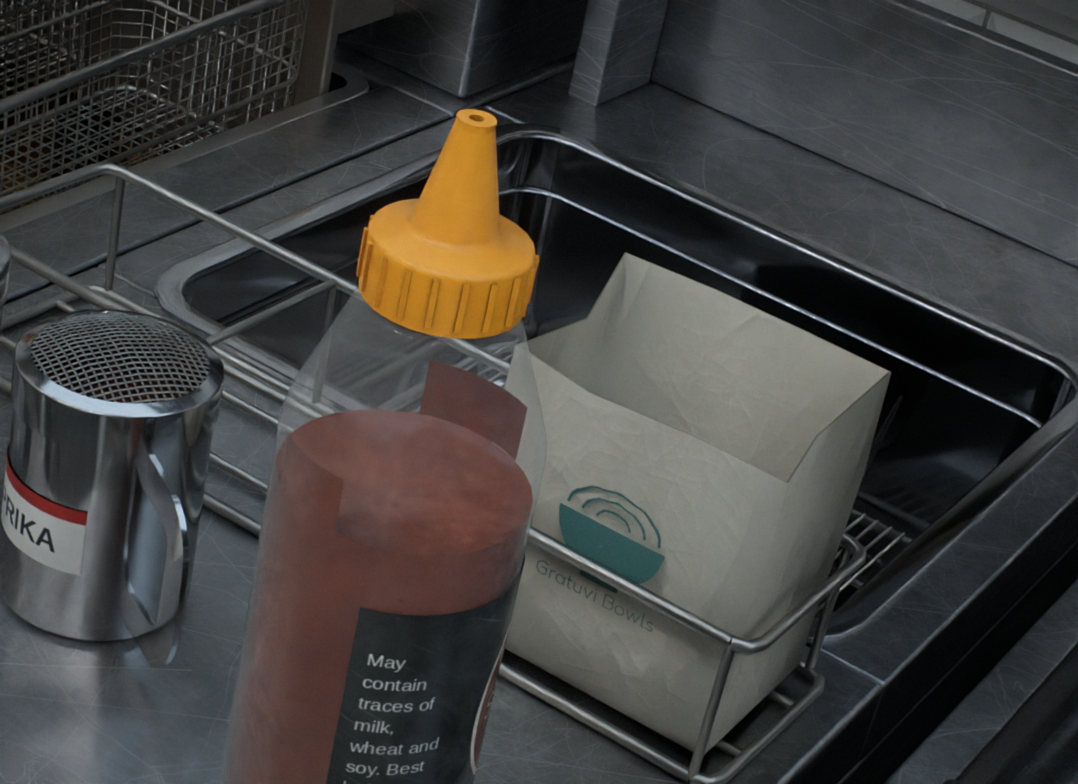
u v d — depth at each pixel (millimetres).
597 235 1254
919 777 838
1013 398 1154
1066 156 1223
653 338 854
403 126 1231
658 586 798
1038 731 855
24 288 1012
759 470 759
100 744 768
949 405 1170
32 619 810
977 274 1211
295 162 1169
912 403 1181
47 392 765
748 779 818
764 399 838
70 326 797
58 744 764
